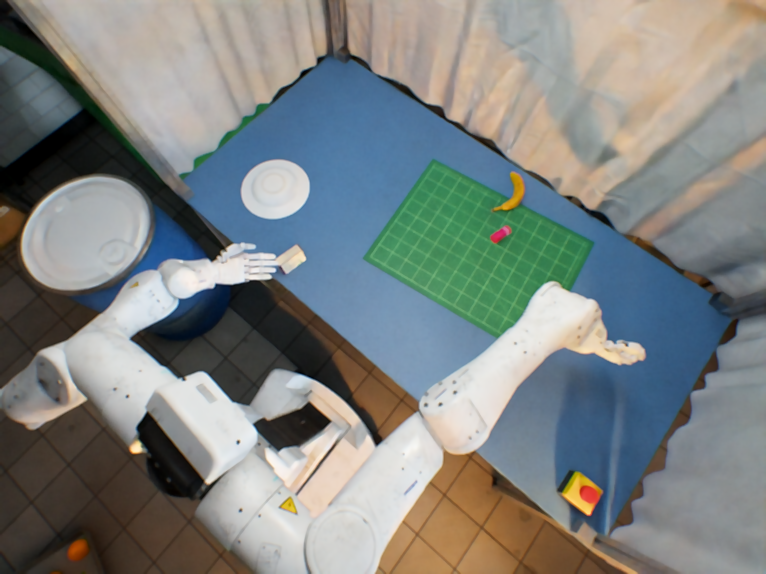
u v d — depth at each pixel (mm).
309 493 1412
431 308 1190
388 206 1305
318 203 1310
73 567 1665
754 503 743
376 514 518
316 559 465
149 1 947
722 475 870
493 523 1709
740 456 844
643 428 1076
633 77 918
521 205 1300
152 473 513
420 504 1735
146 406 475
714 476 887
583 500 955
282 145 1387
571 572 1649
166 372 573
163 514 1728
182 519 1722
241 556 478
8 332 1998
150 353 1959
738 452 851
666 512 897
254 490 493
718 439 918
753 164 893
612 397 1103
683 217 1112
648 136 1002
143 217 1370
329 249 1256
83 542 1648
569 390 1110
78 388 550
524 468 1045
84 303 1389
